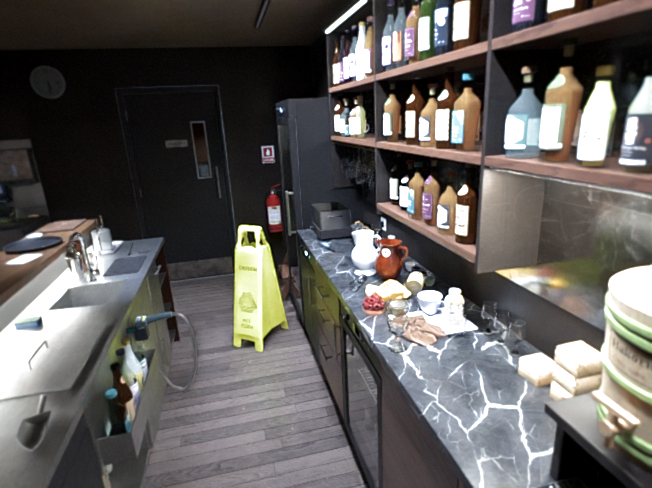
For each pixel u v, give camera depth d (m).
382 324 1.719
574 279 1.283
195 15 2.989
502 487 0.955
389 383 1.492
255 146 4.657
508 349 1.497
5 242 3.776
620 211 1.104
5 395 1.395
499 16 1.166
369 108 2.866
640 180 0.801
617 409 0.731
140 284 2.339
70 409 1.326
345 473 2.153
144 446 2.211
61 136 4.192
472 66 1.613
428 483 1.245
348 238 2.937
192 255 4.848
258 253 3.208
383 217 2.859
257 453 2.311
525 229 1.386
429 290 2.021
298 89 4.595
